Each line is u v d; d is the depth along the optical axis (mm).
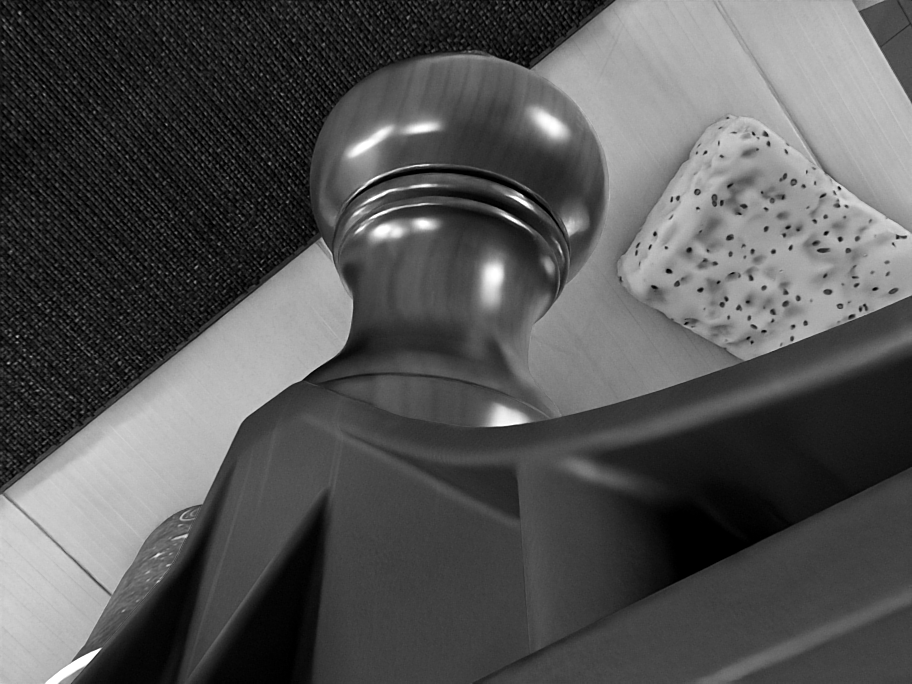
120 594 297
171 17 307
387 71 169
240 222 327
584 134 170
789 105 344
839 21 339
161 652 105
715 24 333
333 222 176
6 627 356
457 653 75
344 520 99
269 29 312
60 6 302
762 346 339
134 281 327
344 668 84
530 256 164
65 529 350
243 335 340
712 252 325
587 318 355
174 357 339
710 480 55
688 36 333
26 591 354
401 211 160
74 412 336
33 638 359
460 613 78
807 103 345
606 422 57
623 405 57
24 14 301
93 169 316
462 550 83
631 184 344
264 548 107
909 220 362
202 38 310
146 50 309
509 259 161
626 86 335
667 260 322
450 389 133
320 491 106
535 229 164
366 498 99
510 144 161
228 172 322
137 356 334
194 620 108
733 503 56
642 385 365
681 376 366
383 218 162
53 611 357
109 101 312
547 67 329
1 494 343
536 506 60
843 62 343
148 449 346
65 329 329
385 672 80
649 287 325
